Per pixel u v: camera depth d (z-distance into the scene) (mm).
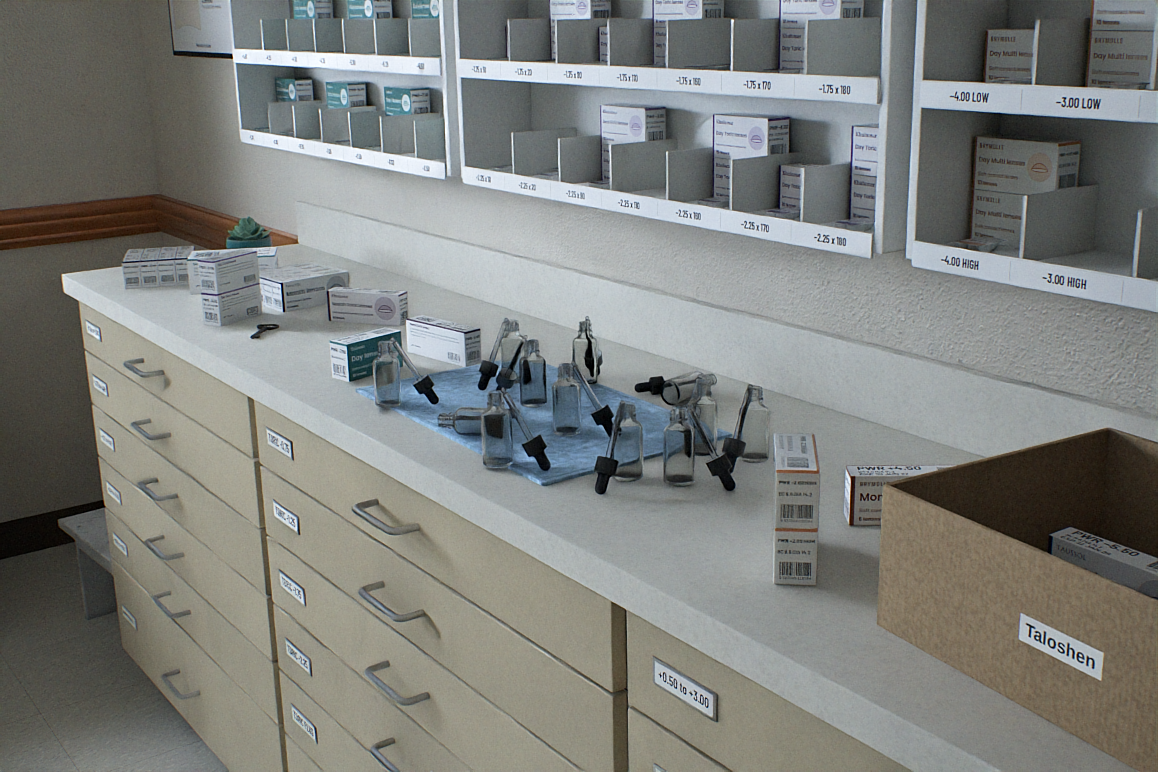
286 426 1804
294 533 1850
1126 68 1185
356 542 1682
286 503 1854
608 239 1958
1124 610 849
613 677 1254
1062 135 1303
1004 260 1232
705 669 1132
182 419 2163
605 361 1858
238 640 2132
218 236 3181
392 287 2369
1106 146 1267
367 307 2095
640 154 1741
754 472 1414
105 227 3474
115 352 2408
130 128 3472
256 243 2488
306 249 2753
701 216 1568
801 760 1051
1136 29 1170
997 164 1313
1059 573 892
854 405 1588
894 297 1531
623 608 1243
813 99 1391
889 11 1293
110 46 3399
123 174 3486
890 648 1029
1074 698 897
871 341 1572
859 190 1465
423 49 2095
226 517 2072
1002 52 1286
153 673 2590
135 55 3441
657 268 1876
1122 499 1153
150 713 2727
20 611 3202
